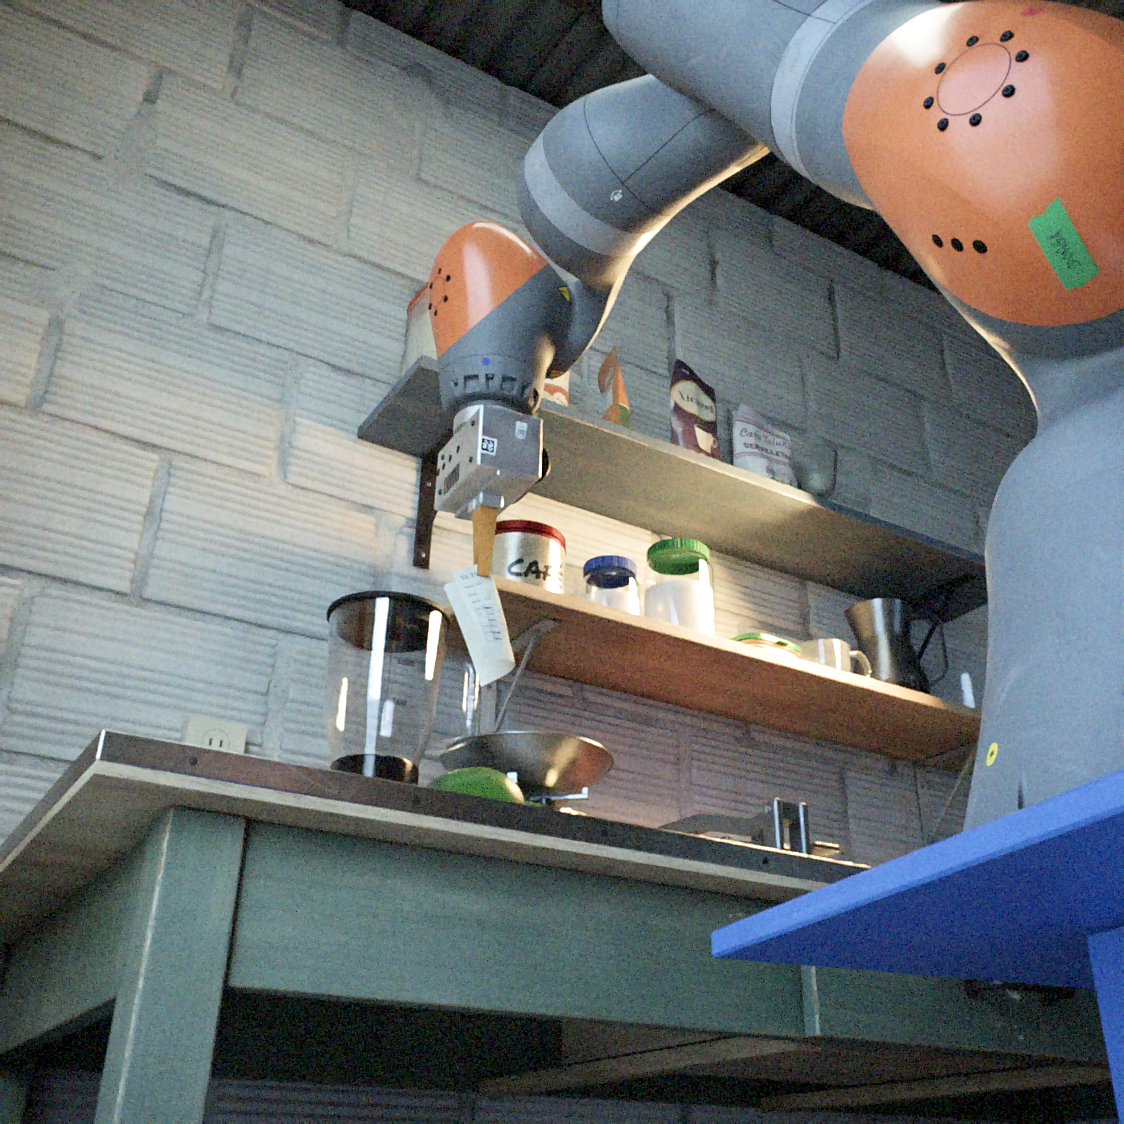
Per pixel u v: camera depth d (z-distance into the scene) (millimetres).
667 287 2411
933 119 615
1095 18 603
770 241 2667
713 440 2088
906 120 635
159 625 1573
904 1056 1292
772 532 2106
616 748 1885
